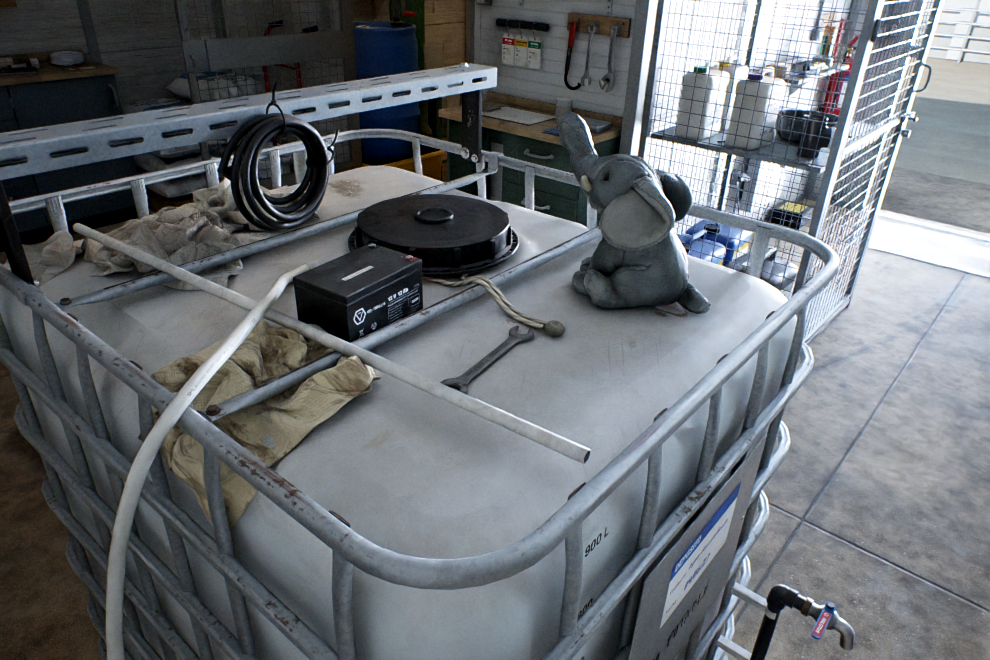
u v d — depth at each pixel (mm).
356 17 5482
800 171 4813
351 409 825
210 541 802
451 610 631
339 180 1597
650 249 1021
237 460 649
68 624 1814
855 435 2618
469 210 1253
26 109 3661
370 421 806
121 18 4229
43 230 3977
